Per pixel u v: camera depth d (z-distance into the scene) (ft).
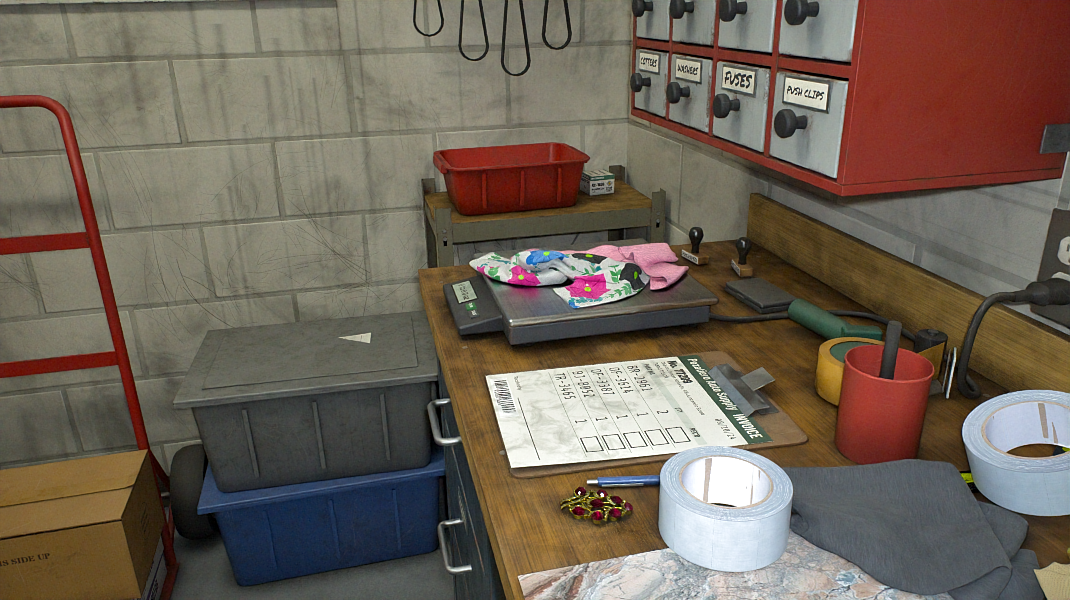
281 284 6.798
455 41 6.430
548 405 2.925
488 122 6.736
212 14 5.944
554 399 2.967
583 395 2.994
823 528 2.140
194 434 7.096
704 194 5.625
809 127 2.693
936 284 3.307
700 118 3.526
